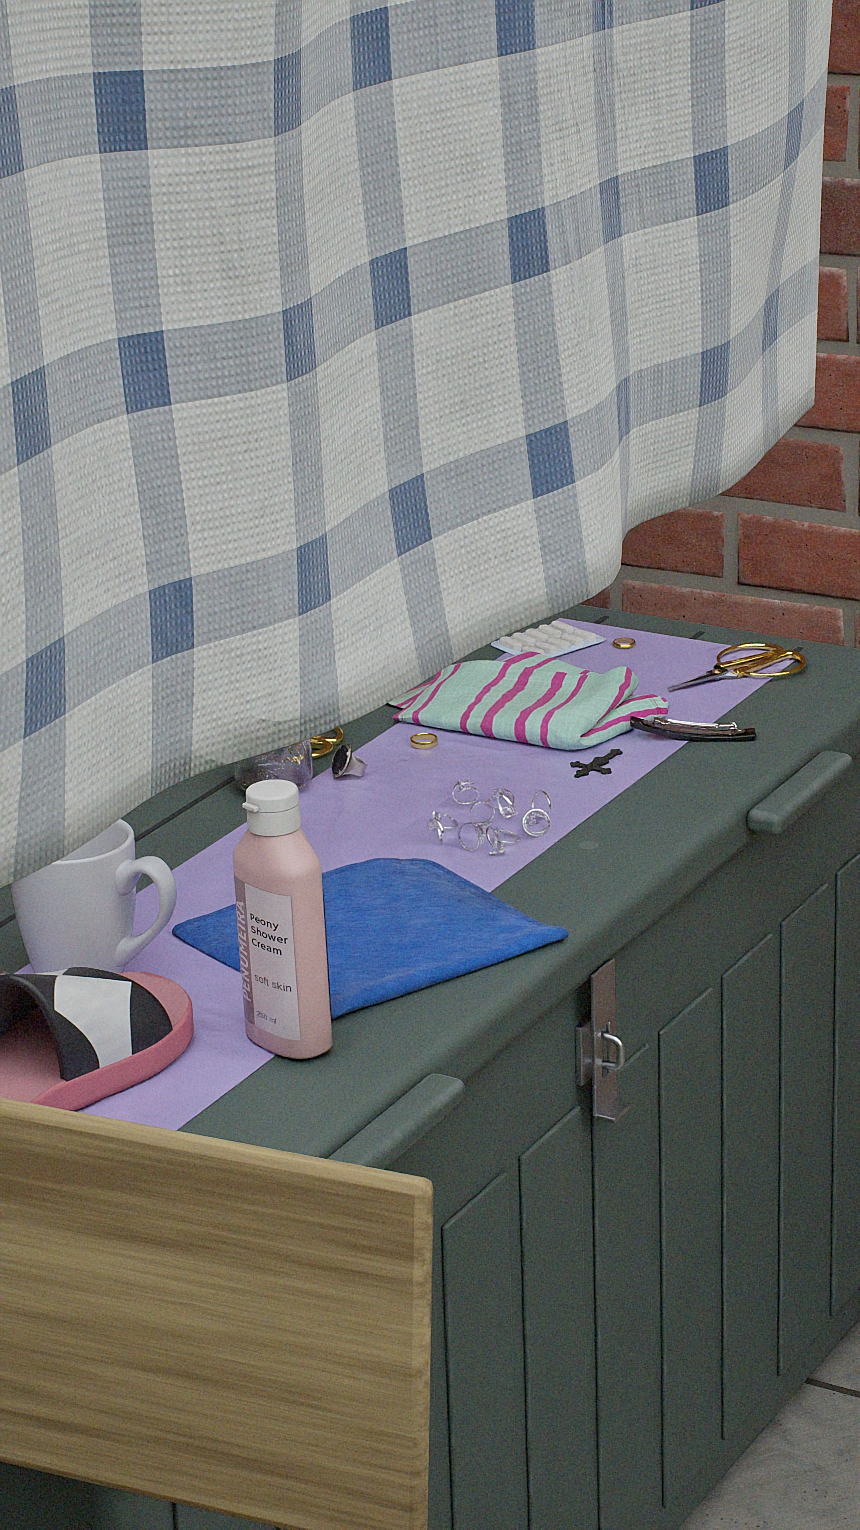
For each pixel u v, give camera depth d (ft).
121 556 1.422
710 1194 8.605
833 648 9.299
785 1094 8.932
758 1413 9.172
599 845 8.122
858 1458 9.228
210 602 1.486
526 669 8.998
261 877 7.008
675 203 1.826
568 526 1.742
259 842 7.000
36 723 1.366
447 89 1.605
